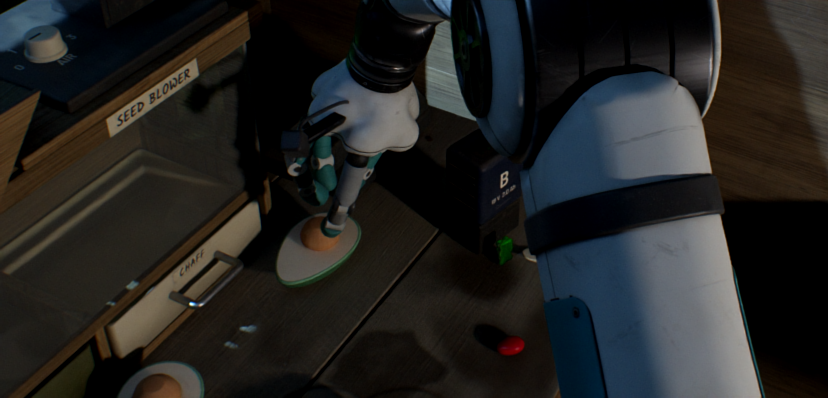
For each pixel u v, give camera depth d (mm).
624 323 370
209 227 941
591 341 375
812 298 1227
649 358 366
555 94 384
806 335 1262
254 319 957
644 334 368
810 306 1235
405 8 710
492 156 989
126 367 891
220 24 876
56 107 762
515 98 387
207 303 970
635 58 389
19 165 718
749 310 1283
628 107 384
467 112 1328
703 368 368
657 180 381
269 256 1025
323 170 960
